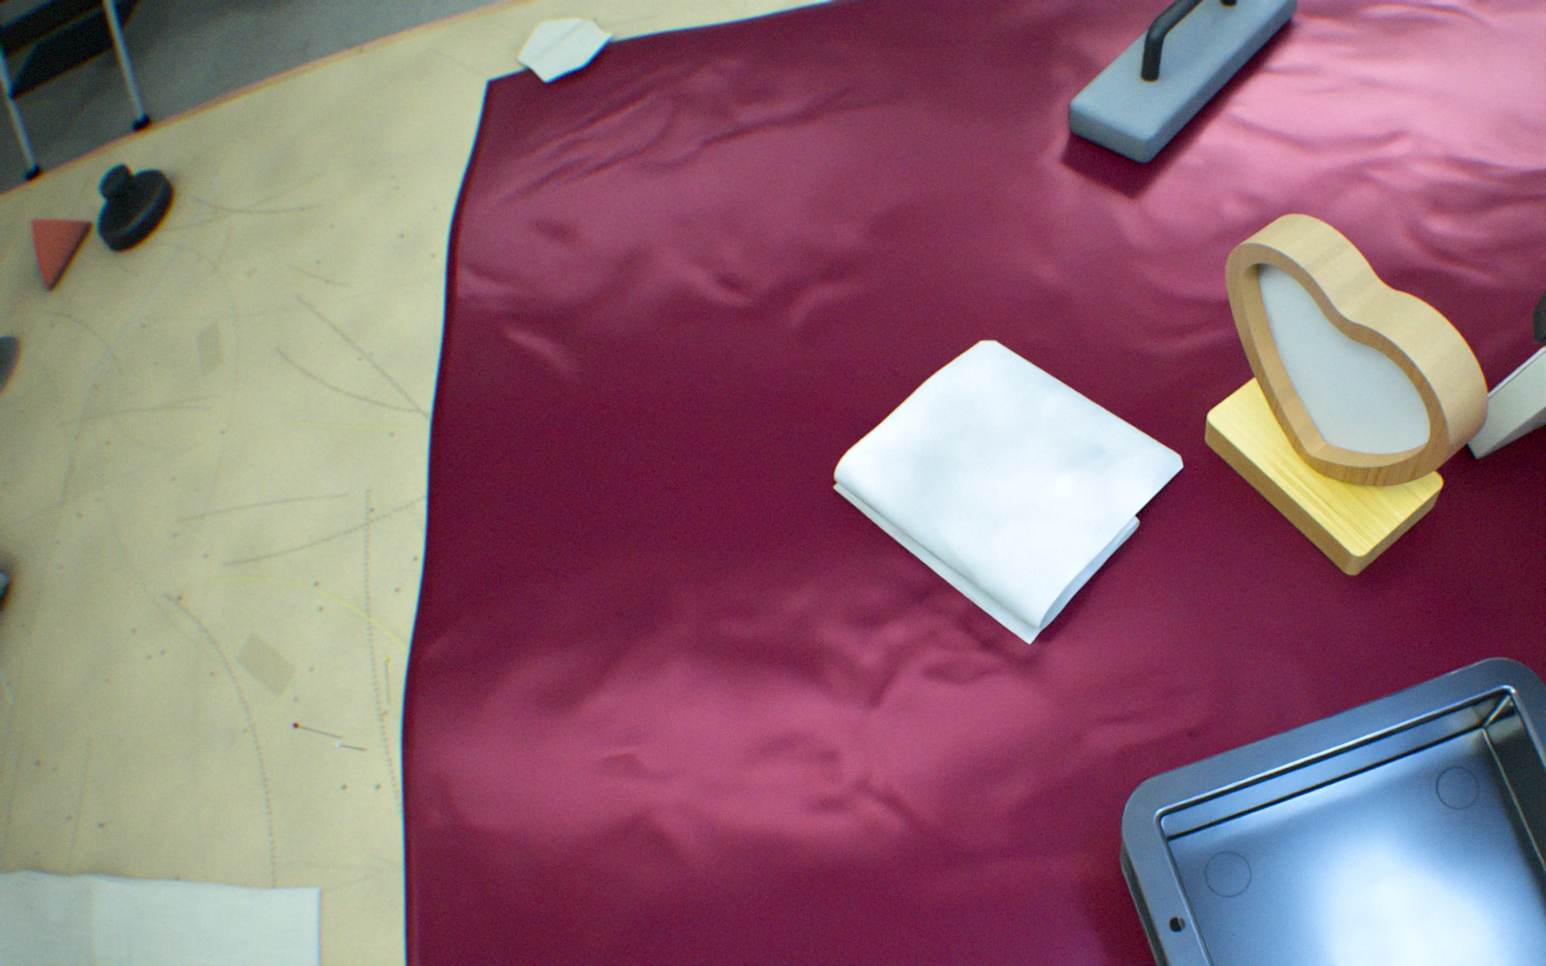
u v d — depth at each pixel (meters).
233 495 0.675
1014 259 0.733
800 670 0.620
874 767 0.598
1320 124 0.784
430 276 0.746
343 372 0.714
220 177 0.812
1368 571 0.640
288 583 0.646
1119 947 0.559
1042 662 0.621
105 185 0.750
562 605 0.637
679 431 0.684
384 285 0.745
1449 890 0.550
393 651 0.627
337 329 0.730
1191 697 0.612
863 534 0.653
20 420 0.714
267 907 0.560
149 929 0.550
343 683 0.618
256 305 0.745
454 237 0.759
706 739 0.604
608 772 0.597
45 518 0.673
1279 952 0.540
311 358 0.720
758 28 0.840
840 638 0.628
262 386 0.712
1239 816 0.567
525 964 0.553
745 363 0.703
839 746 0.603
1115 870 0.575
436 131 0.812
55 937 0.543
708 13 0.853
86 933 0.539
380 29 2.267
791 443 0.679
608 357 0.709
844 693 0.615
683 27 0.847
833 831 0.584
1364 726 0.541
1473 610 0.630
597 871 0.574
